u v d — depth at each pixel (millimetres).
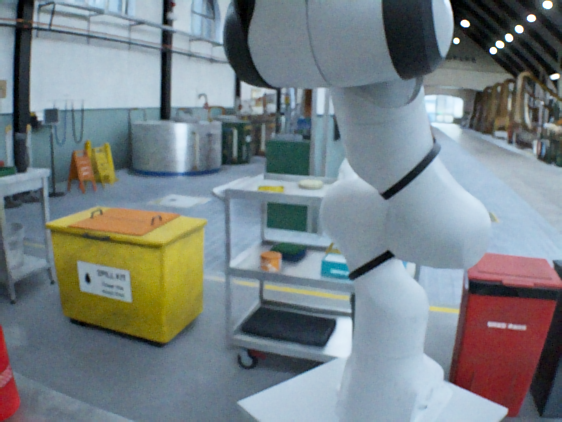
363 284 638
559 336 1597
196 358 2160
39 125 5880
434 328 2524
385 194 548
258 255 2220
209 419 1703
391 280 646
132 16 7413
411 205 546
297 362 2165
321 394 767
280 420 692
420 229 558
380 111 483
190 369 2059
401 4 327
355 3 343
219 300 2851
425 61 351
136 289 2162
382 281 637
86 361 2038
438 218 548
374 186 553
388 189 542
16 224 2847
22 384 457
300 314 2287
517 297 1559
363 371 658
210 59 10802
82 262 2235
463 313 1709
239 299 2880
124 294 2193
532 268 1648
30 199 5367
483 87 42904
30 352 2041
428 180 540
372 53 356
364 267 632
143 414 1695
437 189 546
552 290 1502
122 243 2125
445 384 775
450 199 551
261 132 10363
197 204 5554
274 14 377
